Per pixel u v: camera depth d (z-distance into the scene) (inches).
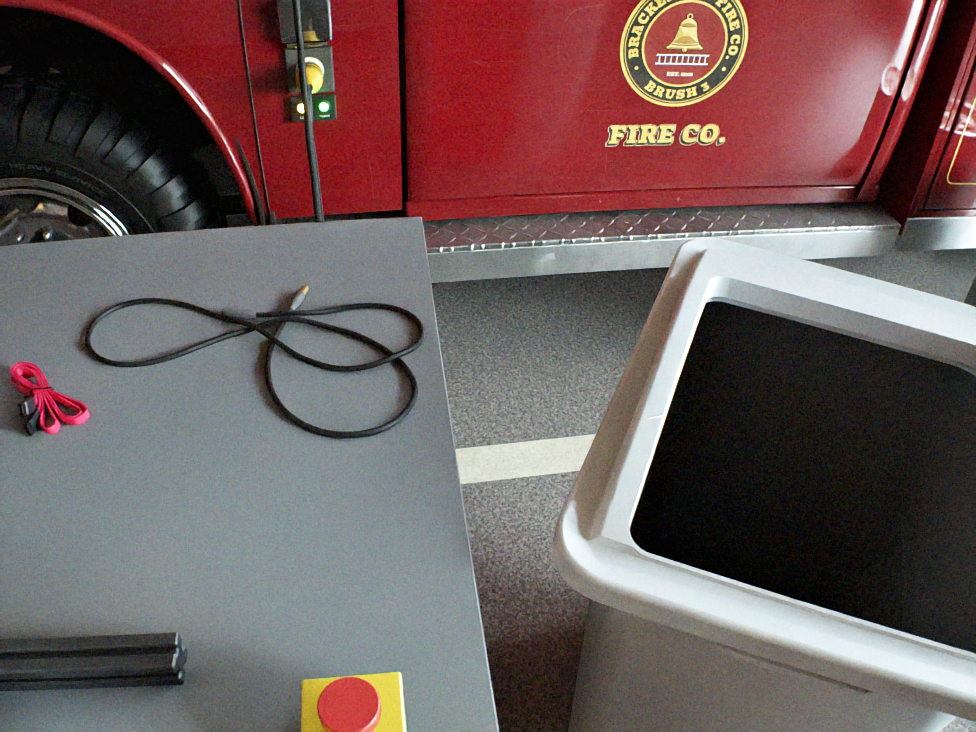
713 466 47.25
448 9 51.28
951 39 60.75
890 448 41.32
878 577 39.52
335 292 37.23
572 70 55.93
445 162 59.73
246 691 21.56
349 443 29.56
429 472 28.59
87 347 33.05
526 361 77.84
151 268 38.47
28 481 27.20
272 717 21.00
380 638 23.21
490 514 62.72
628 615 26.12
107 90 56.73
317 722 18.90
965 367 32.16
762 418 44.05
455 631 23.52
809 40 57.10
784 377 42.02
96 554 24.92
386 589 24.60
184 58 49.98
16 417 29.77
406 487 27.98
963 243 73.14
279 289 37.30
